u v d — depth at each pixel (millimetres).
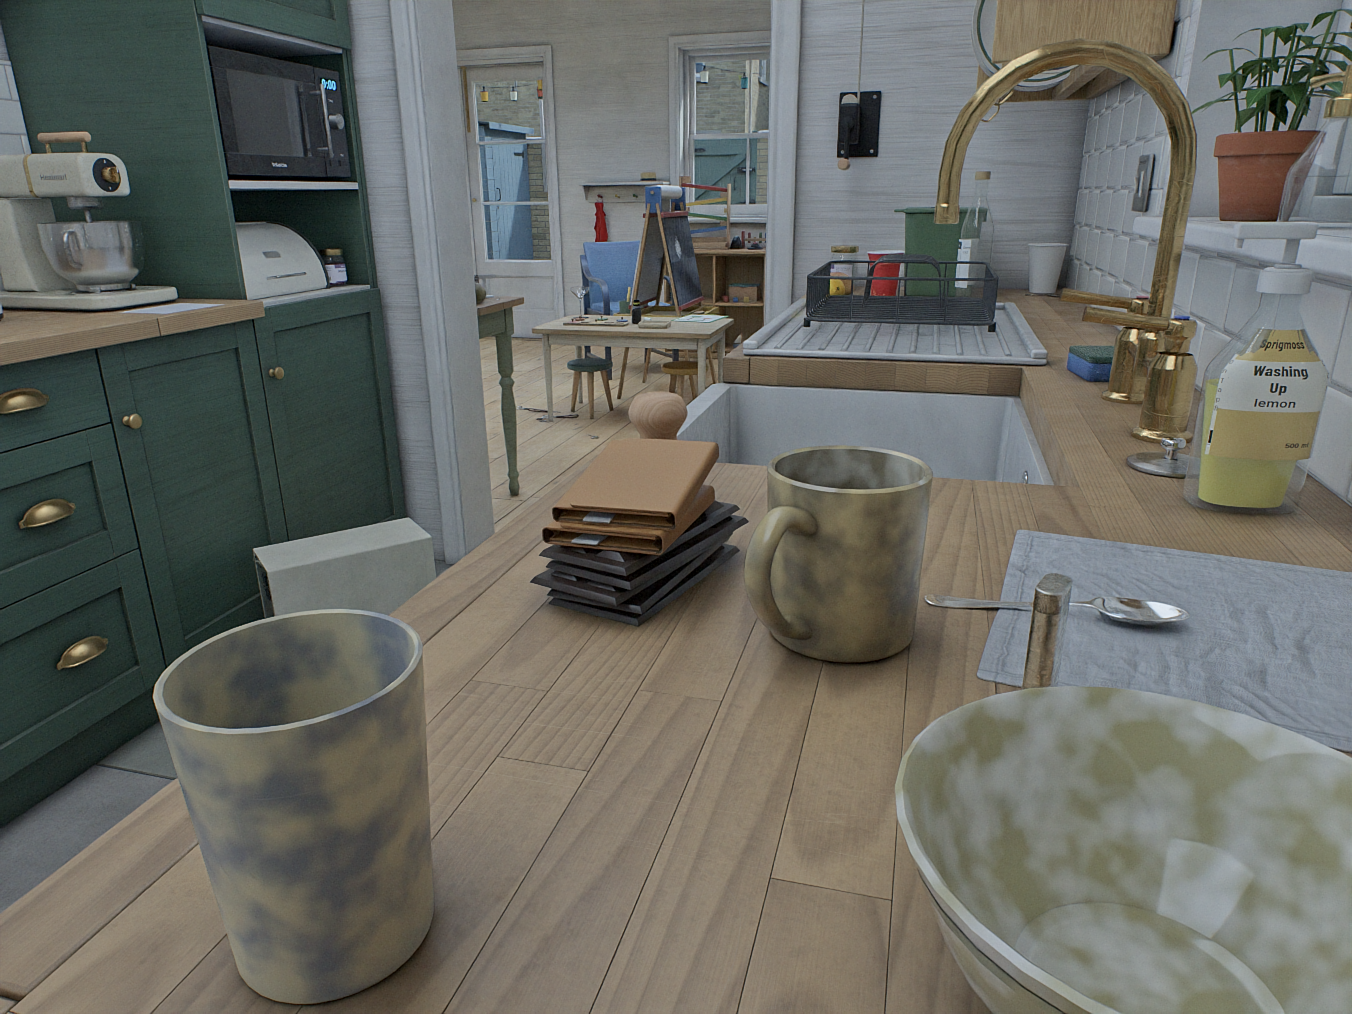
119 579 1895
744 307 6817
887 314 1573
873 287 1975
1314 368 635
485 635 502
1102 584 556
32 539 1710
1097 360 1137
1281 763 283
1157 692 436
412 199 2596
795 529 443
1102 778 307
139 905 312
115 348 1841
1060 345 1422
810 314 1554
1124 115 1668
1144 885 295
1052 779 307
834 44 2197
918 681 450
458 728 414
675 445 584
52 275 2118
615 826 349
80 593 1808
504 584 568
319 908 259
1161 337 927
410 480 2933
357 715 245
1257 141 1069
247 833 246
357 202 2621
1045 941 283
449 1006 272
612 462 568
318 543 2263
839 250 2226
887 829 345
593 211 6925
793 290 2412
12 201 2028
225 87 2104
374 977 277
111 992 278
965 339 1422
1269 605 525
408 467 2919
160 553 1993
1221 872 287
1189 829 296
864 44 2180
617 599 503
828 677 454
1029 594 543
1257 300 915
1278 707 422
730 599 543
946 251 2034
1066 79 1772
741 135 6584
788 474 498
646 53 6455
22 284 2080
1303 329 635
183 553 2069
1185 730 300
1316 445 753
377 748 254
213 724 284
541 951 291
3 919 307
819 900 311
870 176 2271
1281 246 784
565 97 6706
